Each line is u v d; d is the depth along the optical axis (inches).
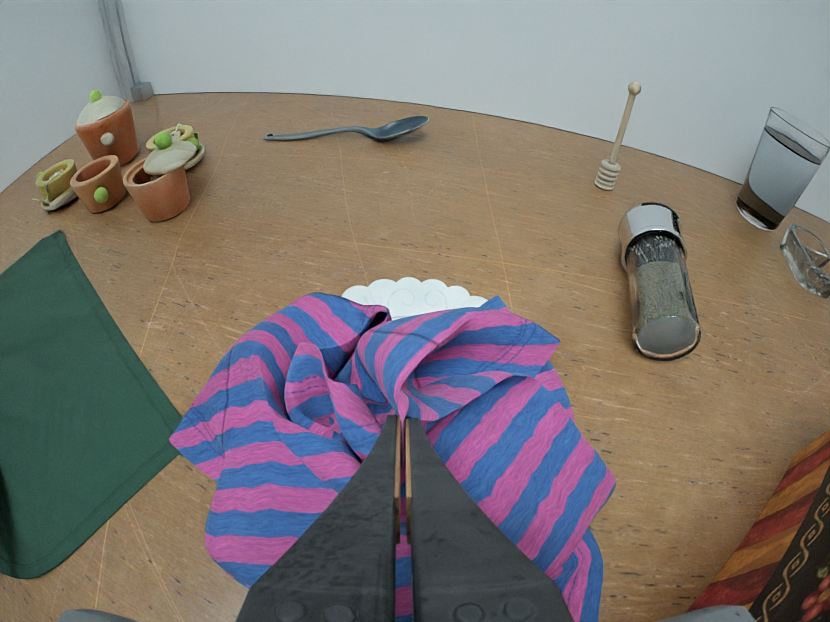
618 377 9.08
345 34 17.51
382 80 18.99
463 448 6.10
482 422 6.62
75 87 17.70
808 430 7.90
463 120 18.29
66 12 14.34
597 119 17.42
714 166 16.84
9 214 13.35
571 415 7.56
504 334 7.21
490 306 8.69
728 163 16.42
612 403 8.61
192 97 21.21
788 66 11.78
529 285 10.99
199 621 5.27
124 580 5.46
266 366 6.51
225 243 11.74
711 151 16.38
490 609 2.09
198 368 8.77
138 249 11.52
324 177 14.33
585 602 5.78
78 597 4.95
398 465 4.15
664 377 9.09
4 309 9.47
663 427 8.19
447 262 11.45
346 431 5.48
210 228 12.24
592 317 10.31
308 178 14.28
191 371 8.70
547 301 10.62
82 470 6.70
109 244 11.69
